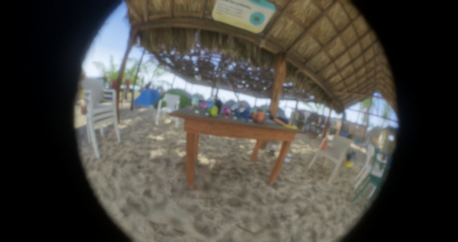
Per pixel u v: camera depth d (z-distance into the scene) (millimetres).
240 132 683
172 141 1461
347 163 1137
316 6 531
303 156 1865
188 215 407
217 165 1189
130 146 795
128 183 344
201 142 1764
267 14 1054
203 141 1831
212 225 379
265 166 1360
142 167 639
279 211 547
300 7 750
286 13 984
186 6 893
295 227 323
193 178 666
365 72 1087
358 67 1206
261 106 5438
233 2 869
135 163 616
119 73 834
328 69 2044
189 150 620
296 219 410
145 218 178
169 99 2343
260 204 651
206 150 1524
